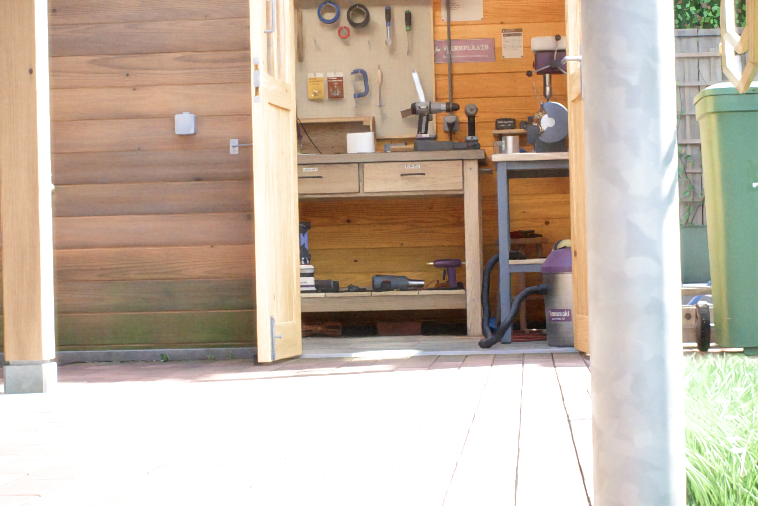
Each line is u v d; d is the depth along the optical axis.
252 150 7.078
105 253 7.121
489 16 9.354
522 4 9.342
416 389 5.086
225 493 2.827
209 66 7.093
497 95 9.349
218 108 7.090
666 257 0.828
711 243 6.584
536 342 7.877
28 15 5.320
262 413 4.374
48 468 3.257
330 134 9.365
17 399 5.062
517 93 9.341
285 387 5.318
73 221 7.131
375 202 9.394
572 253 6.925
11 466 3.297
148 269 7.107
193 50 7.098
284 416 4.264
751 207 6.360
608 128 0.828
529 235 9.110
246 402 4.756
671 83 0.834
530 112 9.336
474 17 9.358
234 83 7.087
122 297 7.115
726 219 6.381
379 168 8.782
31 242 5.316
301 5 9.405
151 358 7.100
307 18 9.402
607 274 0.830
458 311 9.358
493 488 2.811
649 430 0.824
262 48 6.511
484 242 9.350
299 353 6.991
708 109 6.391
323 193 8.811
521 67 9.340
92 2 7.130
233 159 7.084
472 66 9.360
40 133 5.327
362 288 9.183
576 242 6.874
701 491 2.245
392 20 9.368
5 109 5.324
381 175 8.781
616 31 0.826
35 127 5.317
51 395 5.202
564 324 7.401
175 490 2.881
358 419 4.134
